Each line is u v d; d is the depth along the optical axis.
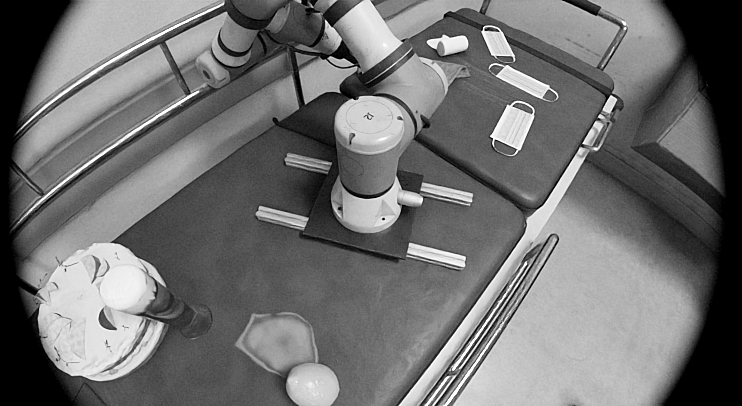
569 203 1.527
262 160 0.648
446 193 0.585
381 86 0.445
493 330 0.480
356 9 0.402
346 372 0.442
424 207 0.592
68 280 0.419
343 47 0.574
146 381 0.423
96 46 0.469
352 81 0.789
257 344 0.459
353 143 0.375
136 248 0.537
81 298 0.405
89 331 0.381
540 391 1.082
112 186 0.649
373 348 0.461
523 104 0.755
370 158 0.391
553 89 0.793
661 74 1.161
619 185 1.595
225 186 0.612
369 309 0.491
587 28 1.278
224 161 0.648
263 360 0.448
